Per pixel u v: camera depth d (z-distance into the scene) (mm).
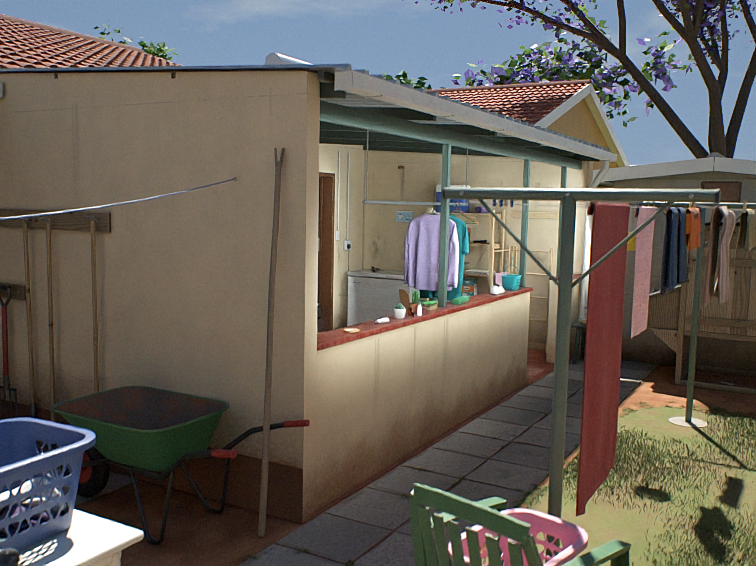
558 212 8806
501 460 5096
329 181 9445
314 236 3931
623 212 3374
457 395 5832
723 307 7156
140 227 4441
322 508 4230
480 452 5254
